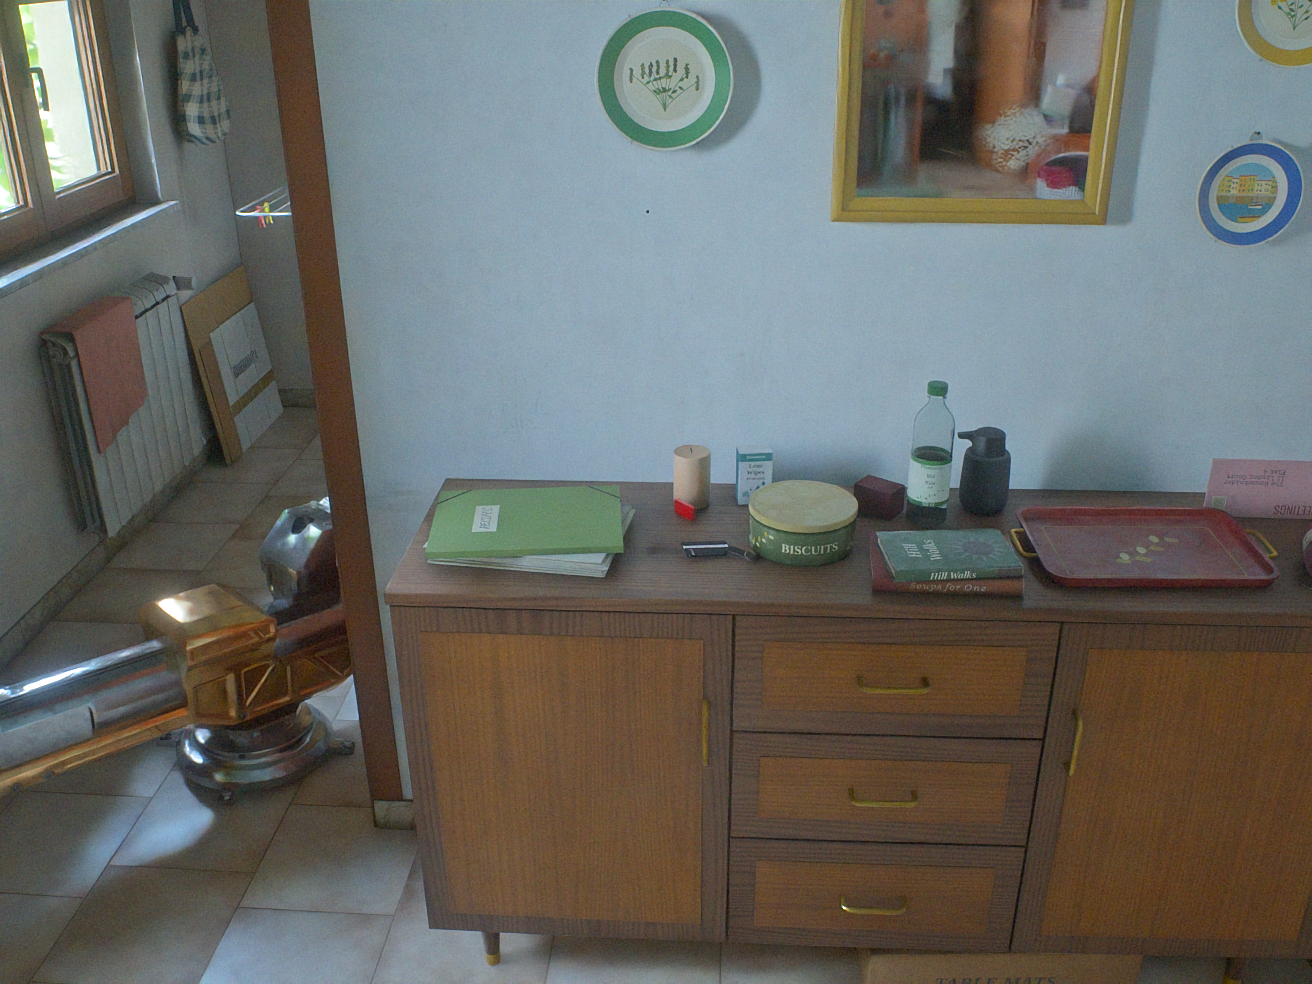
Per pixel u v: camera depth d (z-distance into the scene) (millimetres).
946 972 2196
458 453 2296
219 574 3768
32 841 2643
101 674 2546
